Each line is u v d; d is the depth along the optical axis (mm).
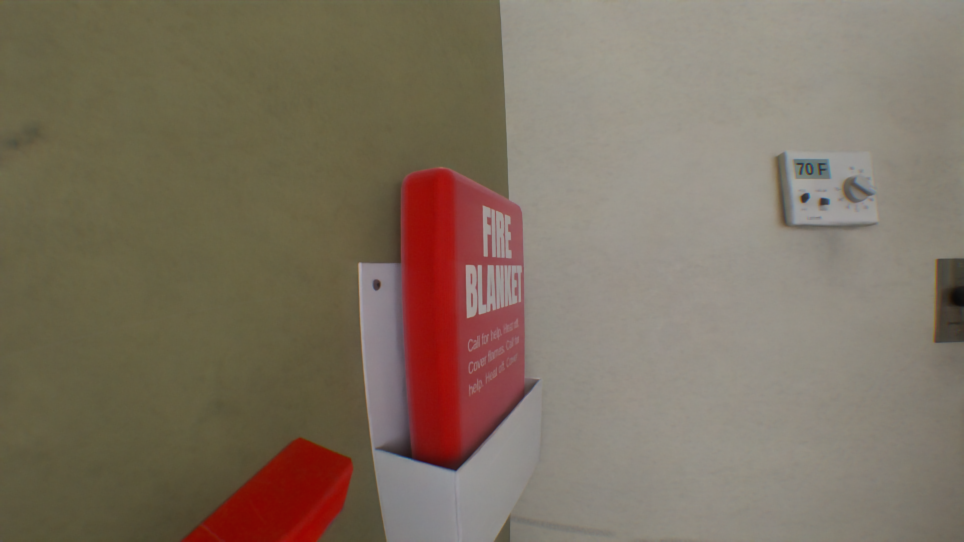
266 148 151
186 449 106
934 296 249
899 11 243
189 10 100
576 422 459
